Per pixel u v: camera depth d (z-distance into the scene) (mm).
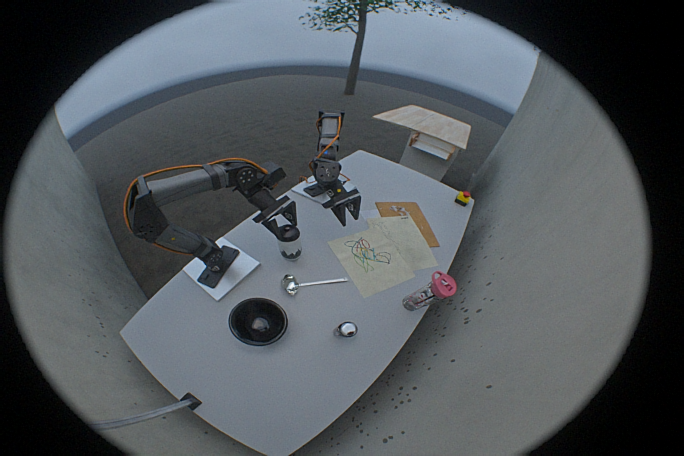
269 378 496
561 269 270
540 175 542
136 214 289
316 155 570
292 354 549
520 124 1069
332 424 574
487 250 772
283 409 436
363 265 739
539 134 620
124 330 501
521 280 410
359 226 842
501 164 1300
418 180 1072
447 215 925
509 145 1259
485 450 84
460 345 466
